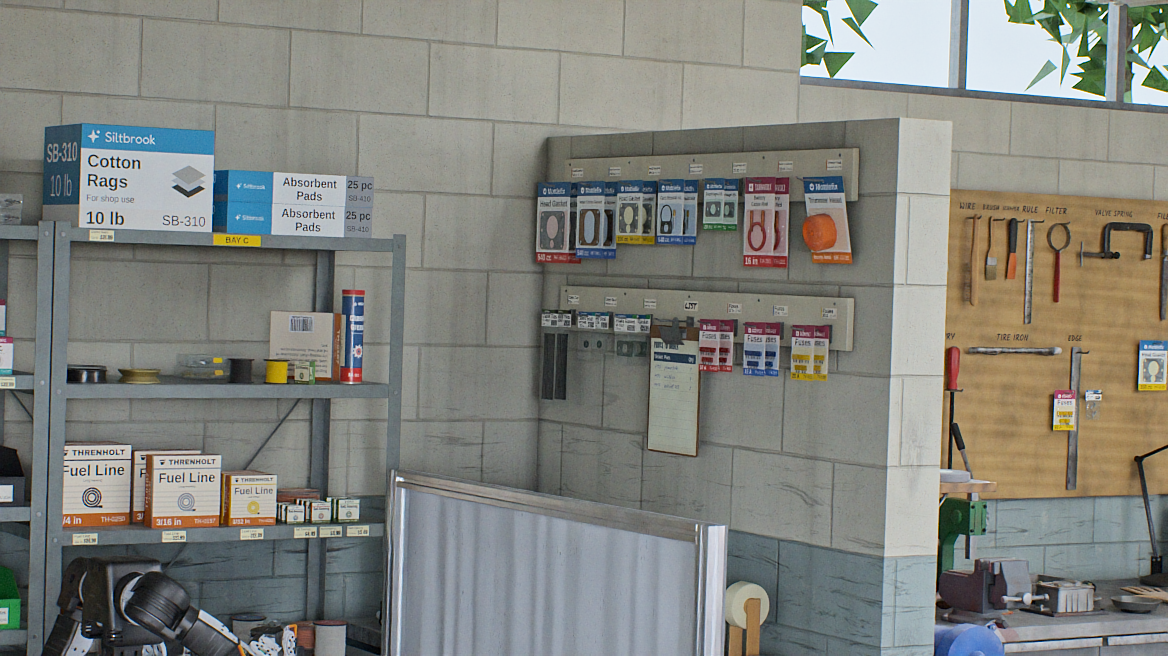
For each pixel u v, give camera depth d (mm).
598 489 6592
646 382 6399
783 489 5879
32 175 6101
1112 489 7957
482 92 6740
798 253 5842
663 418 6211
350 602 6593
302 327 6258
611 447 6540
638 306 6401
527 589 5549
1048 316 7790
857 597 5630
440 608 5870
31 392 5805
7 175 6069
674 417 6169
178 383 5892
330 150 6513
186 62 6297
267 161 6422
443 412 6715
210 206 5902
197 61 6313
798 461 5830
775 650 5897
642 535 5171
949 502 7337
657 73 7028
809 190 5731
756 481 5974
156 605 4743
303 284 6488
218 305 6367
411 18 6621
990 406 7682
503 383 6808
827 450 5734
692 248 6226
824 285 5753
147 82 6246
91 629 4960
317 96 6488
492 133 6761
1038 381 7779
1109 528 7980
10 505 5653
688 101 7086
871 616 5585
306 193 6026
